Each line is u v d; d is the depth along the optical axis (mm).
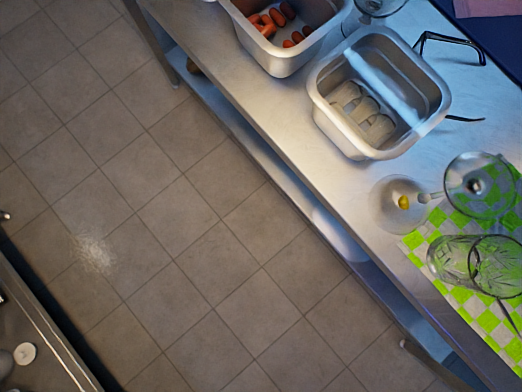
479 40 491
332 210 471
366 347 1262
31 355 1051
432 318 438
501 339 432
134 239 1322
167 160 1370
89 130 1389
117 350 1259
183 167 1366
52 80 1422
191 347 1261
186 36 496
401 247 449
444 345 1075
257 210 1340
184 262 1309
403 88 426
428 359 1070
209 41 495
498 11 495
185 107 1404
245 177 1360
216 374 1247
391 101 461
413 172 466
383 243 451
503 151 471
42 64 1433
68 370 1063
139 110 1402
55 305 1283
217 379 1244
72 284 1295
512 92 484
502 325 434
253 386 1241
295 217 1336
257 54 459
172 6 504
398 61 404
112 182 1356
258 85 485
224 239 1322
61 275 1300
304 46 386
